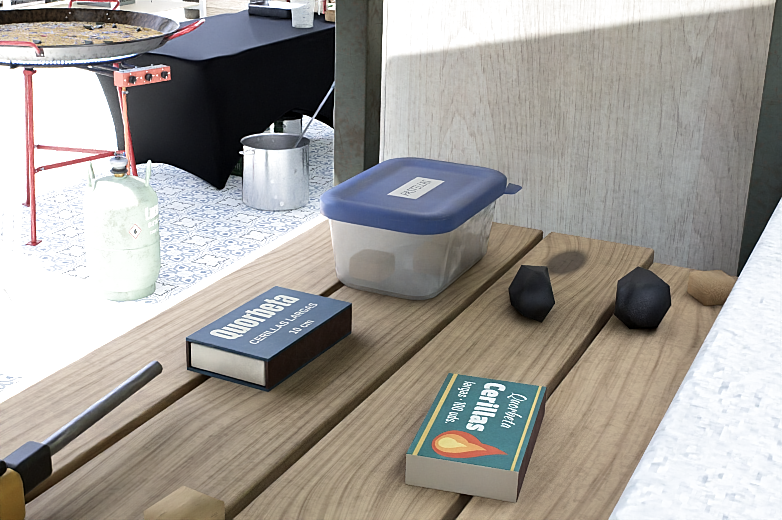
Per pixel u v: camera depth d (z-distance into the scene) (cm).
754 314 53.0
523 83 111.0
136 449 67.5
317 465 66.4
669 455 40.4
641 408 74.3
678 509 37.1
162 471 65.3
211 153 613.0
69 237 542.7
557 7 107.3
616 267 99.2
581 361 80.9
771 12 99.3
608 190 110.5
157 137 620.8
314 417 71.9
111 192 455.4
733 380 46.3
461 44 112.5
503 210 116.0
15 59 487.8
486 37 111.2
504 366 79.7
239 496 63.1
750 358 48.4
